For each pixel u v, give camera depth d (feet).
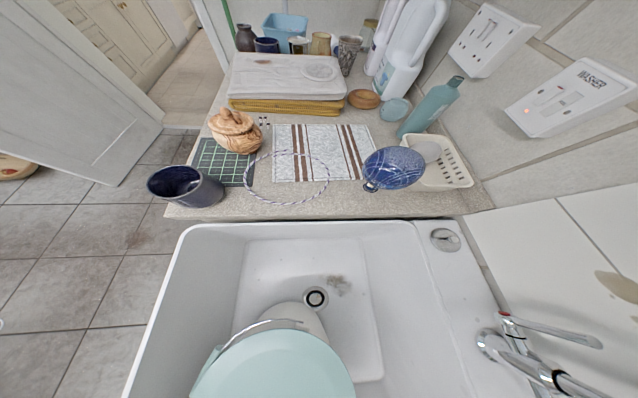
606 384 0.641
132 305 2.912
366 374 1.480
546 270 0.798
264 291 1.729
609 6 0.641
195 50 7.590
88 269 3.112
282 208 1.035
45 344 2.592
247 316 1.615
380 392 1.346
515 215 0.914
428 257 1.083
